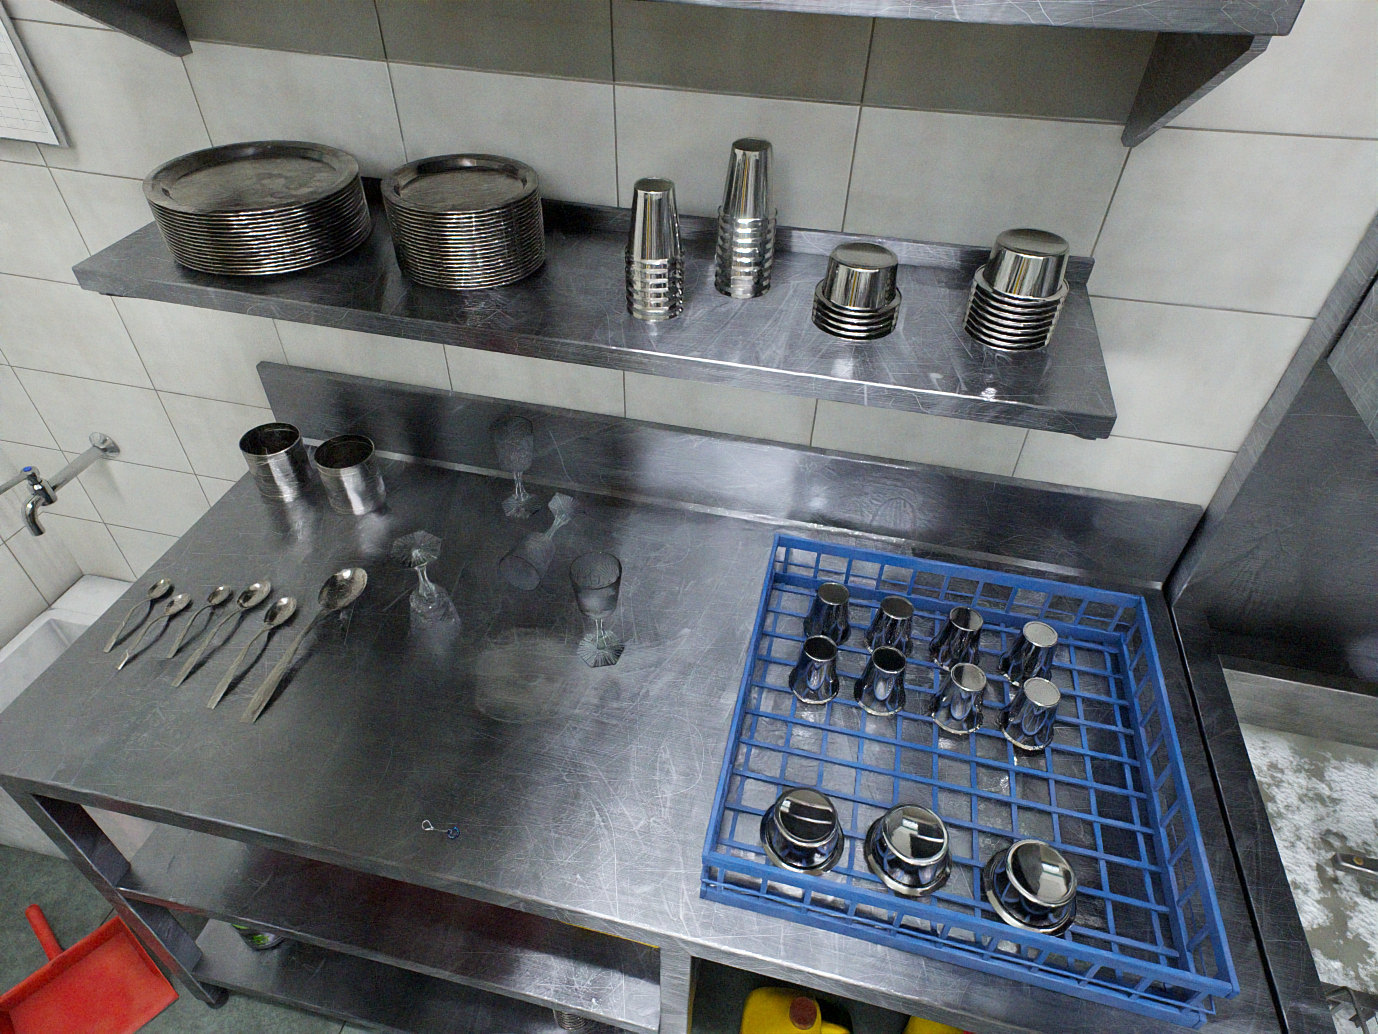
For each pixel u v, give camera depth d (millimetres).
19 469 1862
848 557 1243
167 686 1157
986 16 671
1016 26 927
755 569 1334
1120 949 923
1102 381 904
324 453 1405
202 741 1094
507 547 1363
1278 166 956
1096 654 1220
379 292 1028
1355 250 992
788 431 1329
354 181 1078
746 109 1042
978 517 1318
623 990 1217
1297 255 1008
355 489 1381
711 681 1172
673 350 941
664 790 1049
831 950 915
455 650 1207
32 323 1568
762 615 1204
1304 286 1027
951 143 1013
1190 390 1138
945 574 1220
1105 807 1044
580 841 999
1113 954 825
